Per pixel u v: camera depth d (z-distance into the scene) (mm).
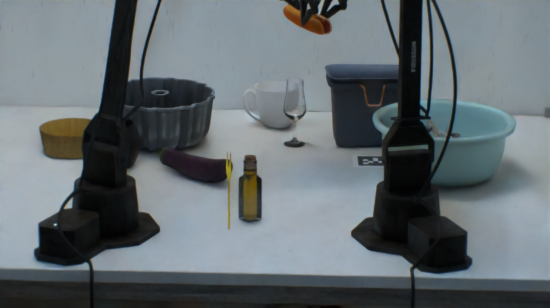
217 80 3996
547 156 3653
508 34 3949
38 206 3291
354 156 3640
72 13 3981
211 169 3409
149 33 3181
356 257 3023
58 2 3973
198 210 3275
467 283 2931
